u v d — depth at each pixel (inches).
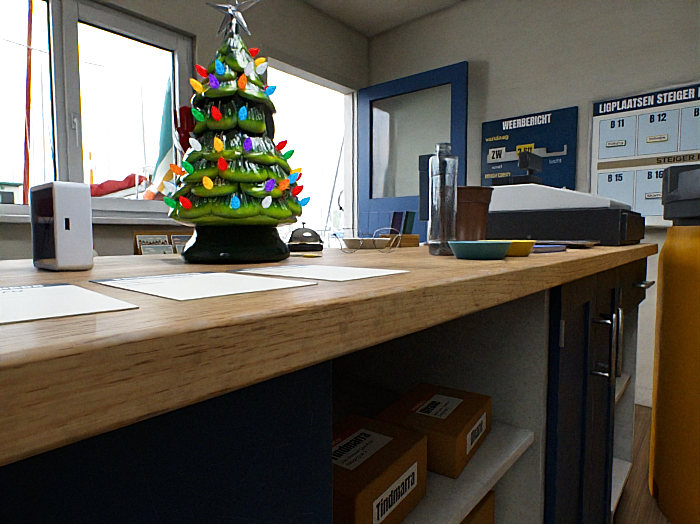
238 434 9.27
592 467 37.72
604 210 46.85
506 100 110.23
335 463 18.88
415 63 127.10
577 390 33.73
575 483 34.46
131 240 84.62
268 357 8.31
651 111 90.07
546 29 103.21
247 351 7.93
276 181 21.32
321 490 11.34
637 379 94.52
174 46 90.54
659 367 59.39
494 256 23.43
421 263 20.89
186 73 92.78
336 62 126.72
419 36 125.79
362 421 23.17
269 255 21.36
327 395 11.37
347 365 39.64
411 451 20.20
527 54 106.33
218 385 7.49
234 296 10.03
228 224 20.53
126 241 83.91
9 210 71.36
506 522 30.42
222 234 20.92
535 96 105.58
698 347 51.32
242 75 20.60
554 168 102.79
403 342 35.44
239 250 20.62
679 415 54.30
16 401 5.32
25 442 5.41
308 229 35.62
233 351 7.70
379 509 17.95
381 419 25.44
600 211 47.10
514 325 29.38
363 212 133.30
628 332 62.08
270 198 20.21
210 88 20.85
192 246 21.28
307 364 9.13
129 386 6.35
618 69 94.06
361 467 18.62
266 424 9.85
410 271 16.21
